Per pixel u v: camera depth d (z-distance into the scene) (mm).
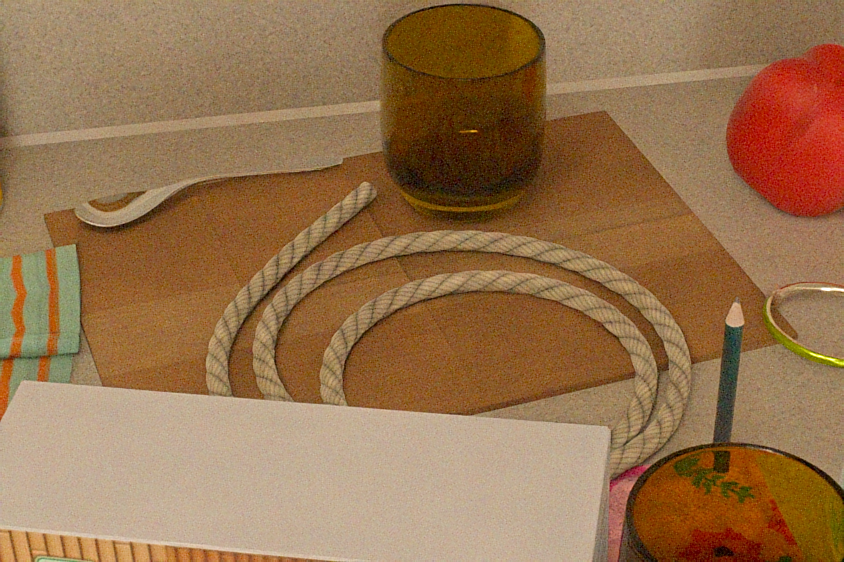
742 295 885
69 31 974
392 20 1008
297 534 588
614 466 771
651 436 788
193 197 952
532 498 598
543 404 823
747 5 1046
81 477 612
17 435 630
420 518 592
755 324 866
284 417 635
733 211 950
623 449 778
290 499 601
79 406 642
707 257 910
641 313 873
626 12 1034
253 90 1014
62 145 999
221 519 594
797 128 910
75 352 839
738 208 953
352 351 848
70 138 1003
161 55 992
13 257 896
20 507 601
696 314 872
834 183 913
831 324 872
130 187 966
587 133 1005
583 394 829
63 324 860
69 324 859
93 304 876
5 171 978
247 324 864
